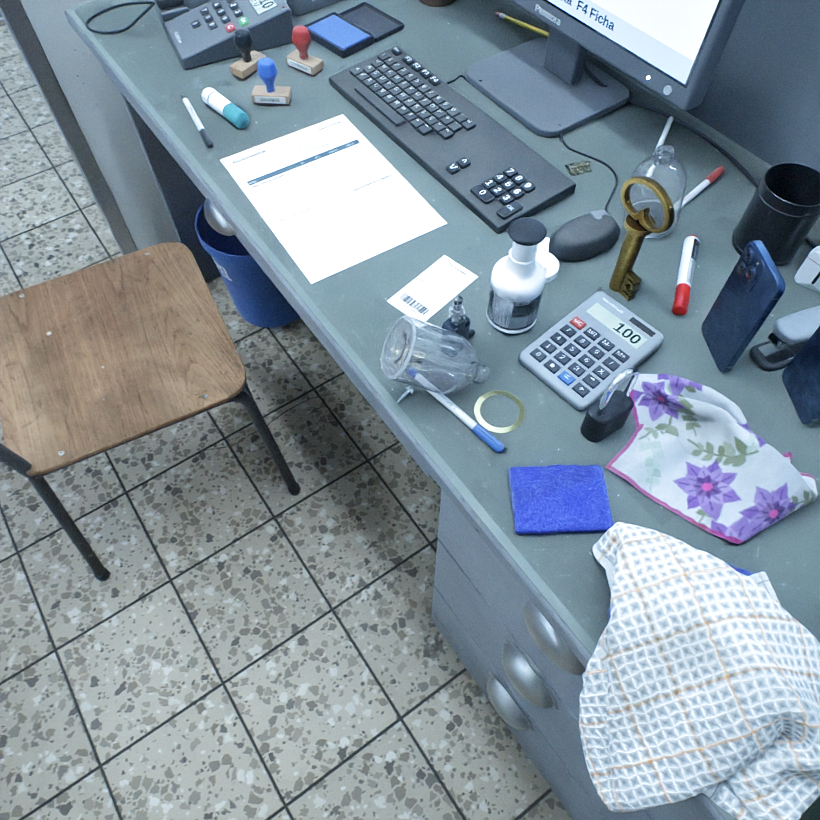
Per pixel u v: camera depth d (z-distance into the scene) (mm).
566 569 642
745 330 706
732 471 674
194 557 1434
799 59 895
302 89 1086
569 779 968
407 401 750
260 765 1216
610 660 567
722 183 946
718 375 764
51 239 1978
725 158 976
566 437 722
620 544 606
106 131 1578
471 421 723
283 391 1668
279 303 1690
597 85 1060
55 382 1138
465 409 743
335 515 1483
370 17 1201
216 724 1254
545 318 814
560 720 852
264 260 882
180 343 1181
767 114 969
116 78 1127
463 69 1111
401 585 1395
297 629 1348
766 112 969
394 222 910
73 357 1167
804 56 888
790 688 508
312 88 1087
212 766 1216
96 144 1585
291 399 1654
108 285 1260
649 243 882
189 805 1183
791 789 519
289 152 996
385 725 1249
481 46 1149
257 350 1740
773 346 774
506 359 781
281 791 1193
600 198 932
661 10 823
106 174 1652
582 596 627
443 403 741
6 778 1210
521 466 703
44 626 1358
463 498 684
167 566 1424
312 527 1468
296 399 1654
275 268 868
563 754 926
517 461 707
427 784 1196
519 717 1001
